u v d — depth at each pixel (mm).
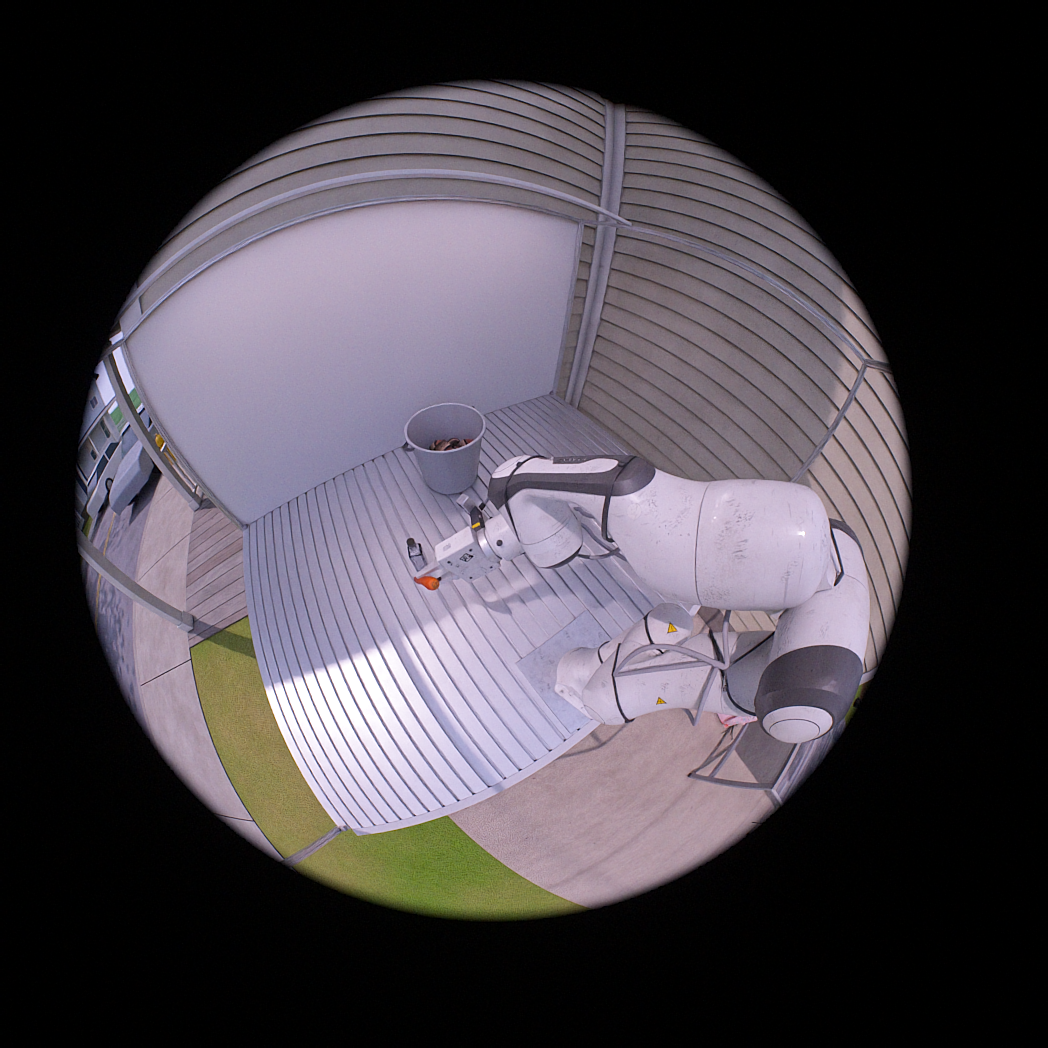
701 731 894
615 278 976
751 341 593
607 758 916
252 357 497
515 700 577
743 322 575
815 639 57
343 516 923
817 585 71
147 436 879
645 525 191
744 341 622
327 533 860
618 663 325
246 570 724
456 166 370
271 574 734
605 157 383
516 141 303
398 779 401
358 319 650
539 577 804
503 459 1111
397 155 256
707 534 144
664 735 947
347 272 508
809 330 303
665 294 820
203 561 1423
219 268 216
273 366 569
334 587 741
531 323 1034
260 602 662
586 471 248
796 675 56
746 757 590
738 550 120
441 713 546
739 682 143
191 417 432
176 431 403
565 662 602
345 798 317
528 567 824
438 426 998
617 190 554
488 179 307
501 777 431
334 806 287
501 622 715
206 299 251
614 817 614
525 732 519
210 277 212
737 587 121
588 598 761
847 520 369
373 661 617
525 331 1053
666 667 232
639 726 1020
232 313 353
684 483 188
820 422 433
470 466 905
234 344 423
